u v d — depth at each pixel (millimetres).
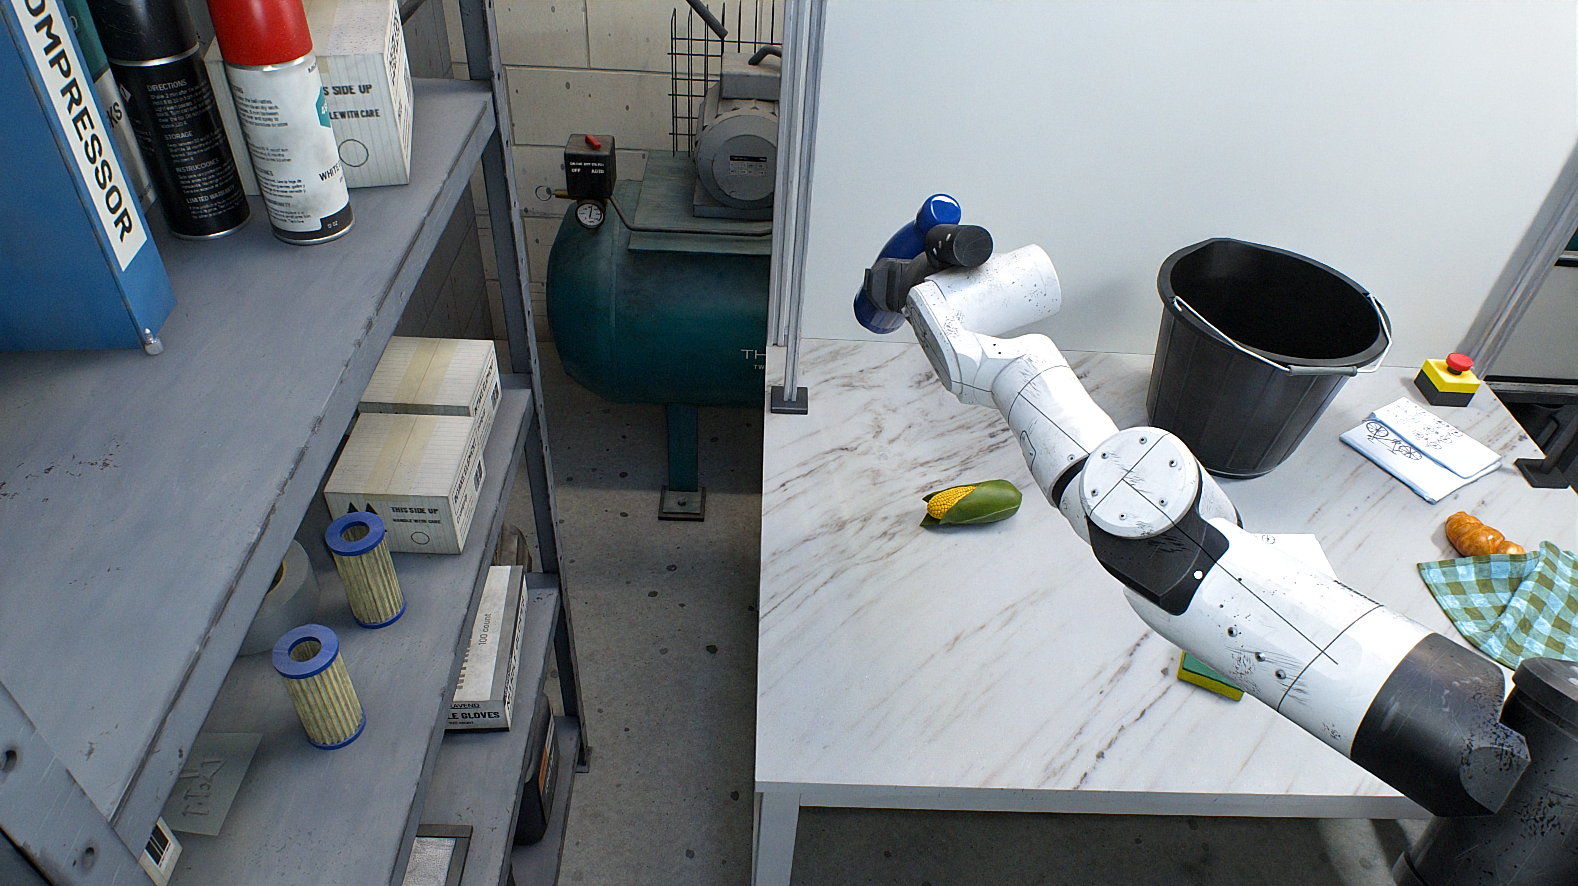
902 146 1572
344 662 996
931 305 848
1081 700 1258
